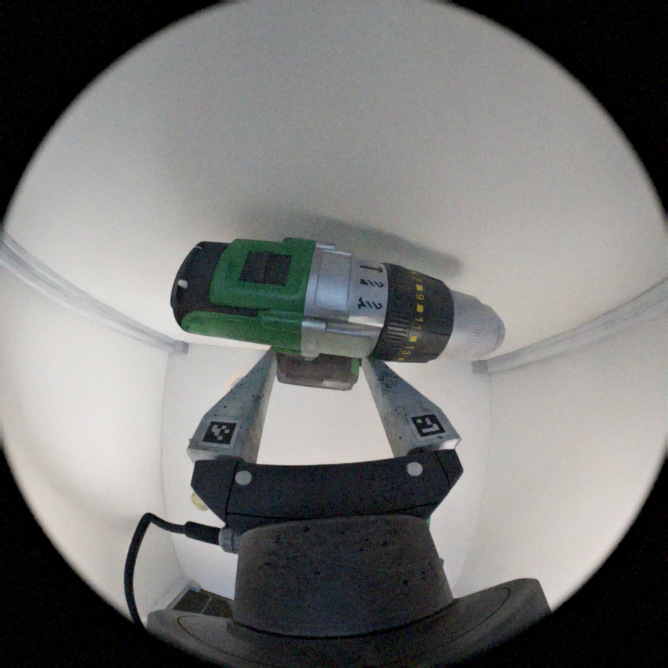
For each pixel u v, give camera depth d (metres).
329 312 0.095
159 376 0.551
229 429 0.083
